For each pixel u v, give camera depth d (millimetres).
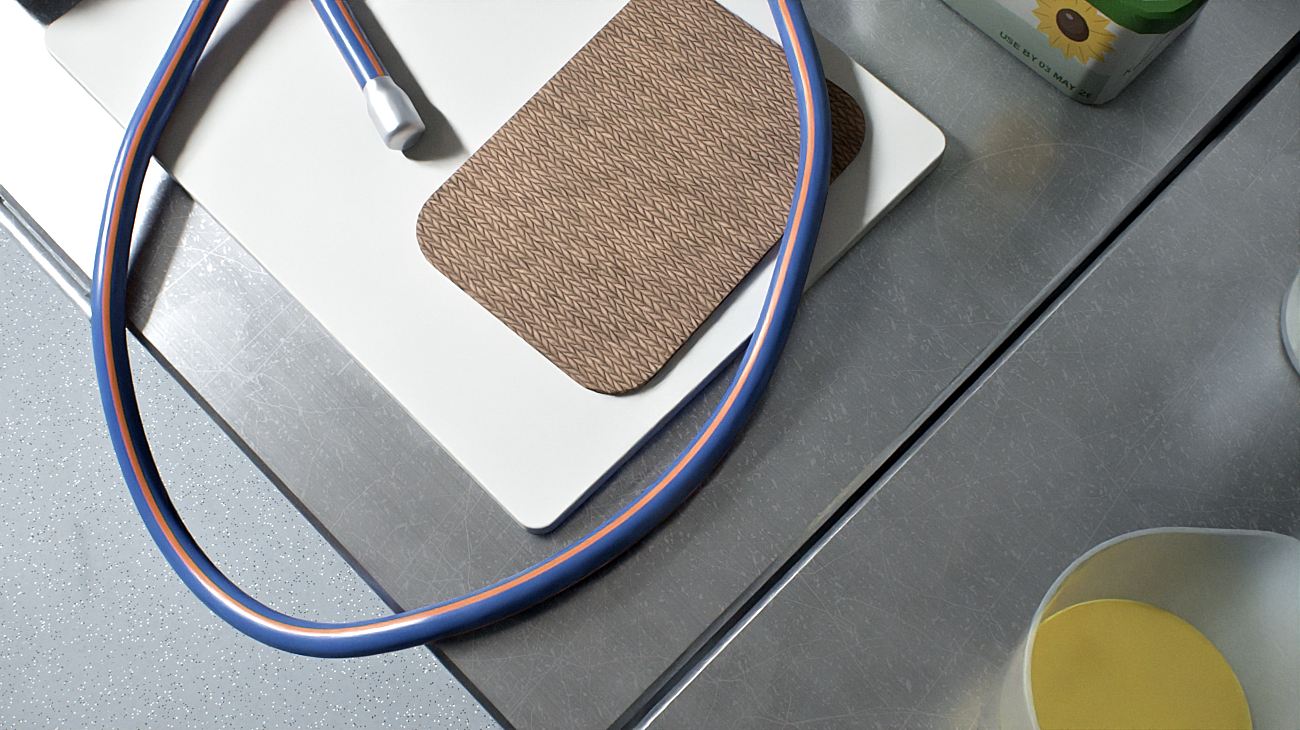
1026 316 741
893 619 682
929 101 785
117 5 806
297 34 796
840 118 764
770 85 773
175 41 773
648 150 760
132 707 1568
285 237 750
